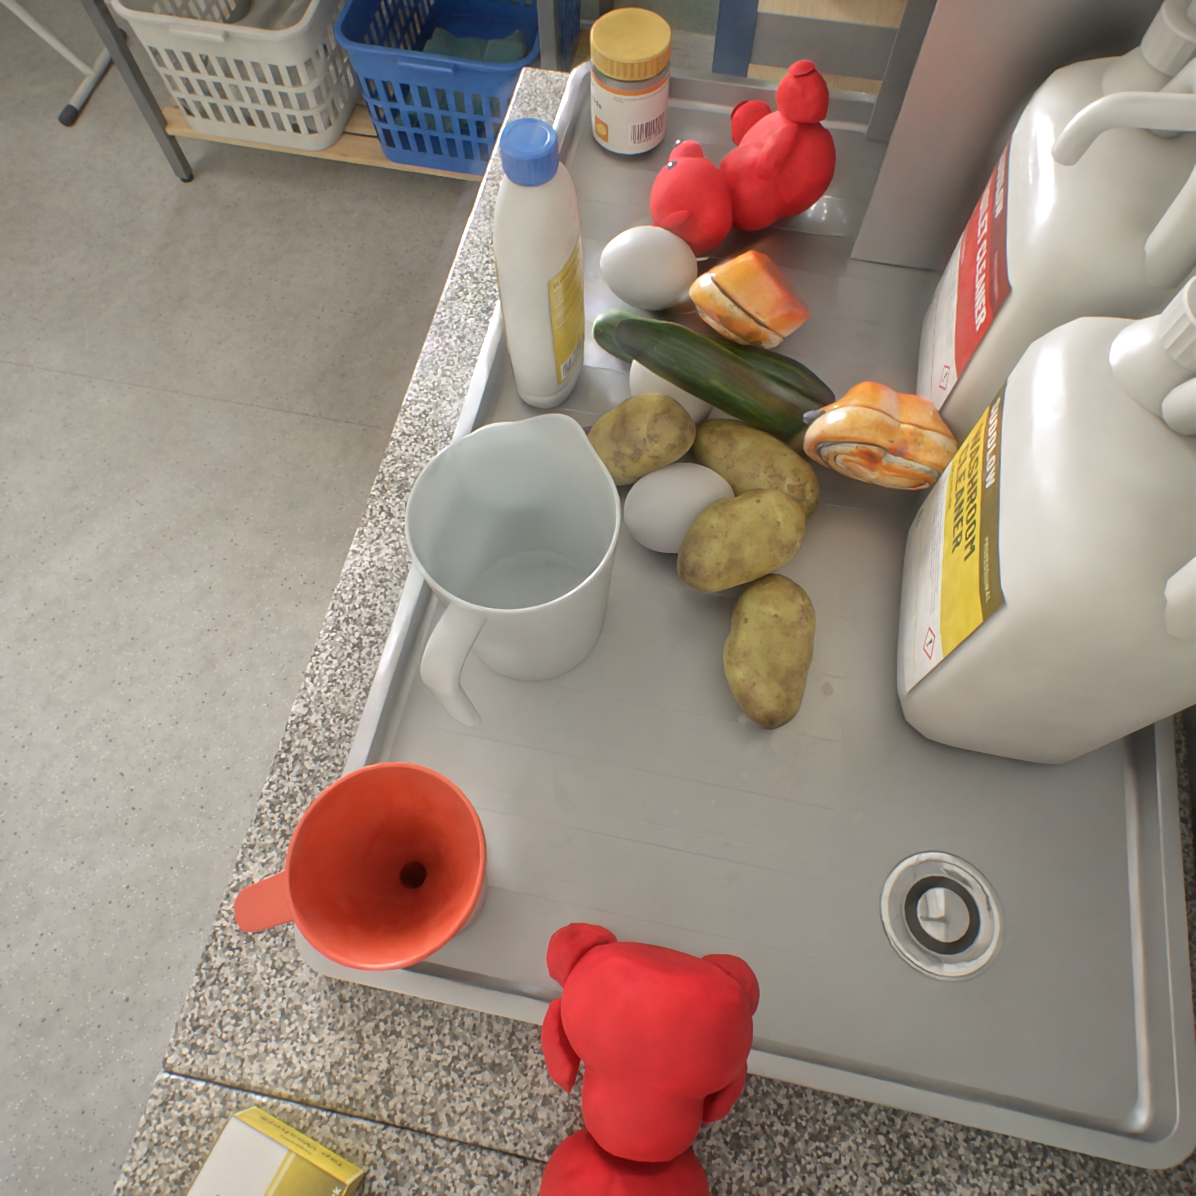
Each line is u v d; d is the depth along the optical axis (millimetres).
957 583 480
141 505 1683
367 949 408
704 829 547
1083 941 520
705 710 578
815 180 689
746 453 609
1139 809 546
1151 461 395
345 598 618
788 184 691
